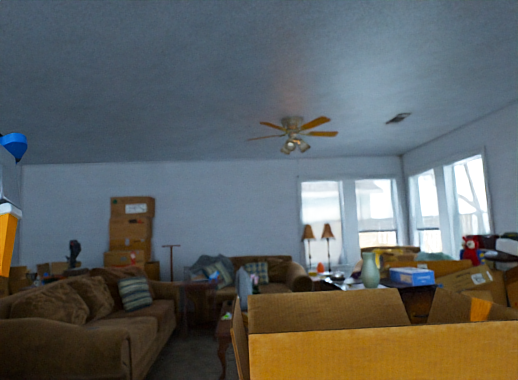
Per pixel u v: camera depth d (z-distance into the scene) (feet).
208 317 14.185
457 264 9.684
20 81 8.480
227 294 14.119
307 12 6.262
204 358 10.782
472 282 9.196
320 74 8.789
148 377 9.520
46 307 7.850
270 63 8.101
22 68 7.848
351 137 15.045
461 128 14.073
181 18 6.279
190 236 17.833
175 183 18.093
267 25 6.604
